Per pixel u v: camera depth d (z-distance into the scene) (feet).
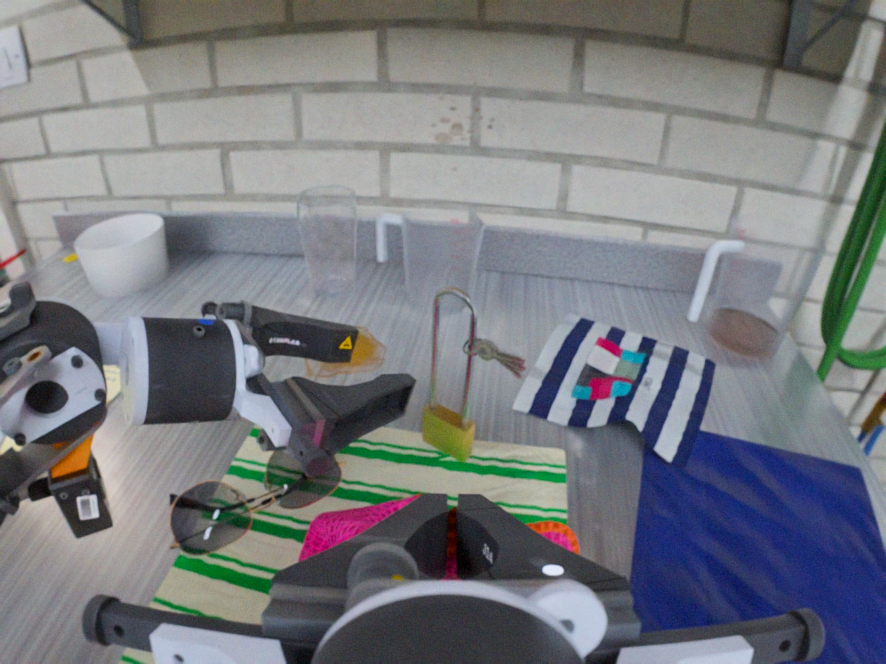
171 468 1.256
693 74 1.630
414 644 0.226
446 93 1.857
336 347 1.153
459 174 2.033
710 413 1.446
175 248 2.363
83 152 2.219
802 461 1.263
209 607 0.946
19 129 2.164
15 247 2.515
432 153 2.007
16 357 0.568
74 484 0.731
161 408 0.754
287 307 1.921
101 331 0.811
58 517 1.094
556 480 1.249
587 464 1.295
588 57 1.675
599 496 1.207
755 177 1.796
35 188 2.368
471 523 0.538
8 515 1.078
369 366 1.630
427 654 0.216
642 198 1.944
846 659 0.792
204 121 2.045
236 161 2.142
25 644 0.817
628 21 1.569
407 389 1.020
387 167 2.071
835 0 1.341
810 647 0.301
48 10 1.801
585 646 0.290
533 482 1.245
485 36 1.698
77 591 0.939
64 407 0.667
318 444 0.791
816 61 1.488
